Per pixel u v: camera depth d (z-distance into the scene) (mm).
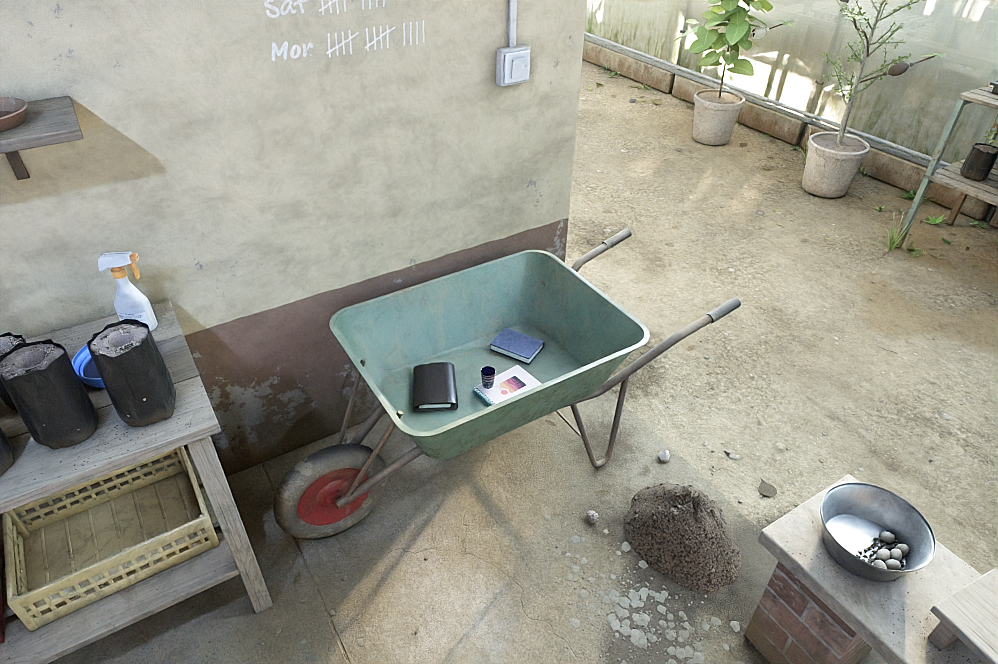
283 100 1719
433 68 1894
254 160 1762
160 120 1592
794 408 2587
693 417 2548
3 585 1725
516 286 2354
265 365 2131
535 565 2031
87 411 1391
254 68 1641
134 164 1613
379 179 1992
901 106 3997
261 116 1711
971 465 2367
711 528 1992
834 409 2584
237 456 2270
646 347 2881
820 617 1575
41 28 1381
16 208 1530
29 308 1660
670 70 5437
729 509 2201
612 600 1939
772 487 2270
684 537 1989
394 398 2087
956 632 1313
